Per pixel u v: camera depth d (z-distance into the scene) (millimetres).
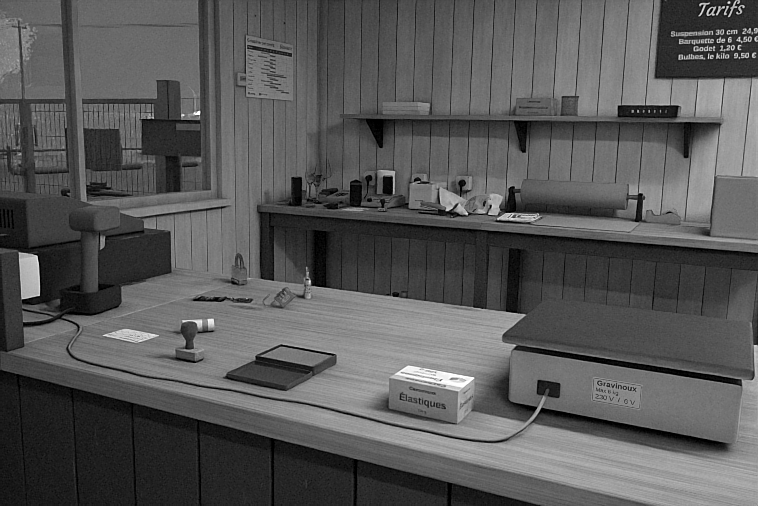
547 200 3504
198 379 1059
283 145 3900
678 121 3154
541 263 3727
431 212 3473
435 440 866
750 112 3201
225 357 1163
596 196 3385
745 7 3139
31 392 1199
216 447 1028
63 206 1564
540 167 3659
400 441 861
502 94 3695
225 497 1034
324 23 4102
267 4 3655
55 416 1180
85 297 1392
